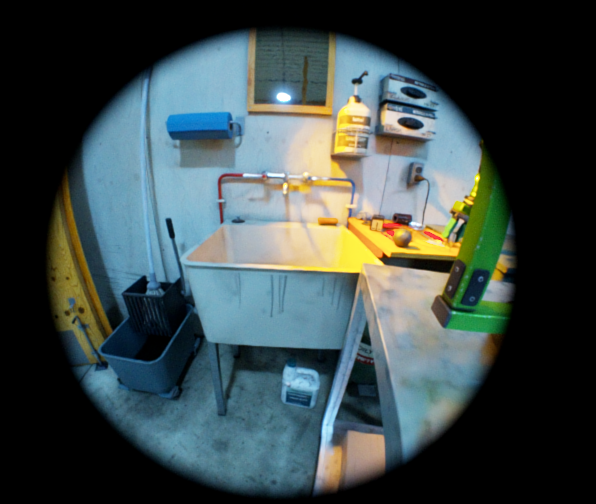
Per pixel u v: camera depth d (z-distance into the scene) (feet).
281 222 3.446
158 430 2.784
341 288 1.960
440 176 3.136
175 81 2.680
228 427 2.978
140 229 3.680
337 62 2.548
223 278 1.948
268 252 3.355
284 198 3.395
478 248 0.582
